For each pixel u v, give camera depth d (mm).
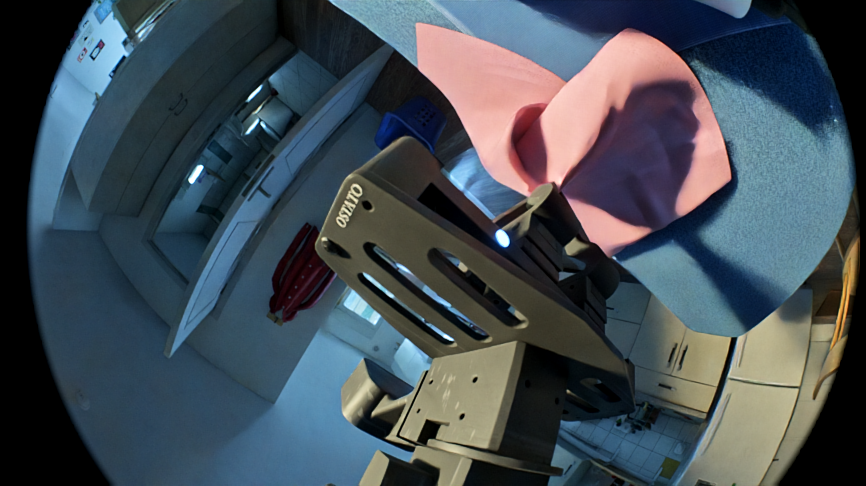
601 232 227
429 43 170
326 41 1446
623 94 96
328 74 1834
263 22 1214
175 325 688
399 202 52
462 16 133
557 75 137
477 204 2439
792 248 62
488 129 211
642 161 145
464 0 121
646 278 253
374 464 58
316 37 1443
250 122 2728
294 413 1622
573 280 98
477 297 64
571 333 58
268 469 861
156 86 672
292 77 2190
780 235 72
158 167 1097
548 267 78
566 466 1257
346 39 1350
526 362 63
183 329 782
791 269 67
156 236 1827
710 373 772
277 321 1612
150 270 1111
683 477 451
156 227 1183
